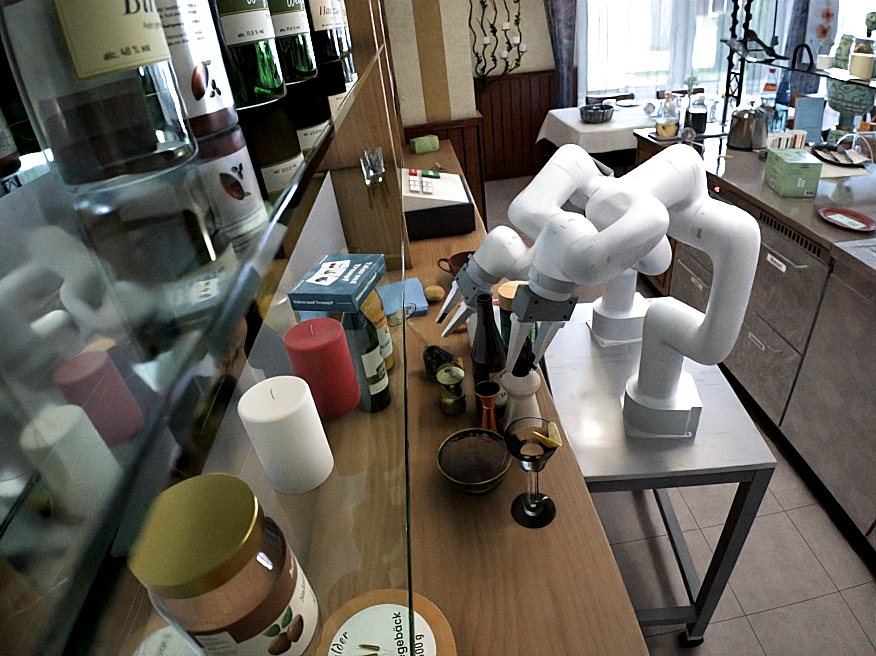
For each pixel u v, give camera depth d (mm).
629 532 1737
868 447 1418
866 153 2609
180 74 290
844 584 1456
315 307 717
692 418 996
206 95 307
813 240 1539
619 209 708
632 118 3717
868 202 1685
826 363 1574
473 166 3182
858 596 1414
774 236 1756
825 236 1488
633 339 1299
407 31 2745
